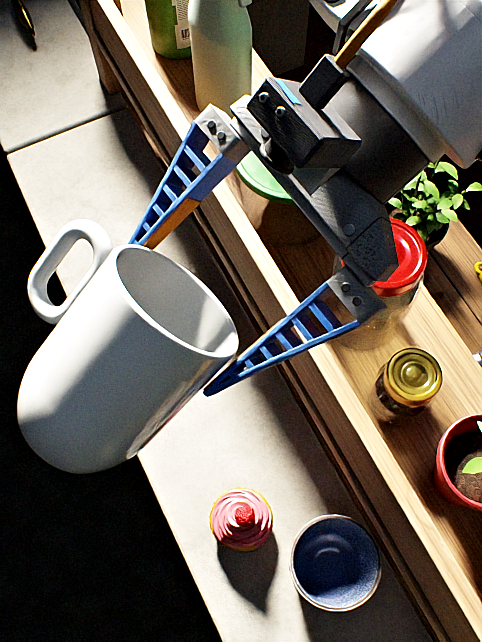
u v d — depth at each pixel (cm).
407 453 58.1
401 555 54.4
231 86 66.5
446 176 208.7
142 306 37.6
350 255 30.9
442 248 104.3
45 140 88.6
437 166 91.2
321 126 23.8
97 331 30.5
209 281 79.1
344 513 67.5
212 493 68.4
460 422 52.1
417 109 26.2
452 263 103.2
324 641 62.3
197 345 37.0
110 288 30.2
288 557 65.7
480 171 209.8
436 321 63.7
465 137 26.9
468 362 61.8
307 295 64.9
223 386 33.8
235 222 59.1
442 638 52.0
